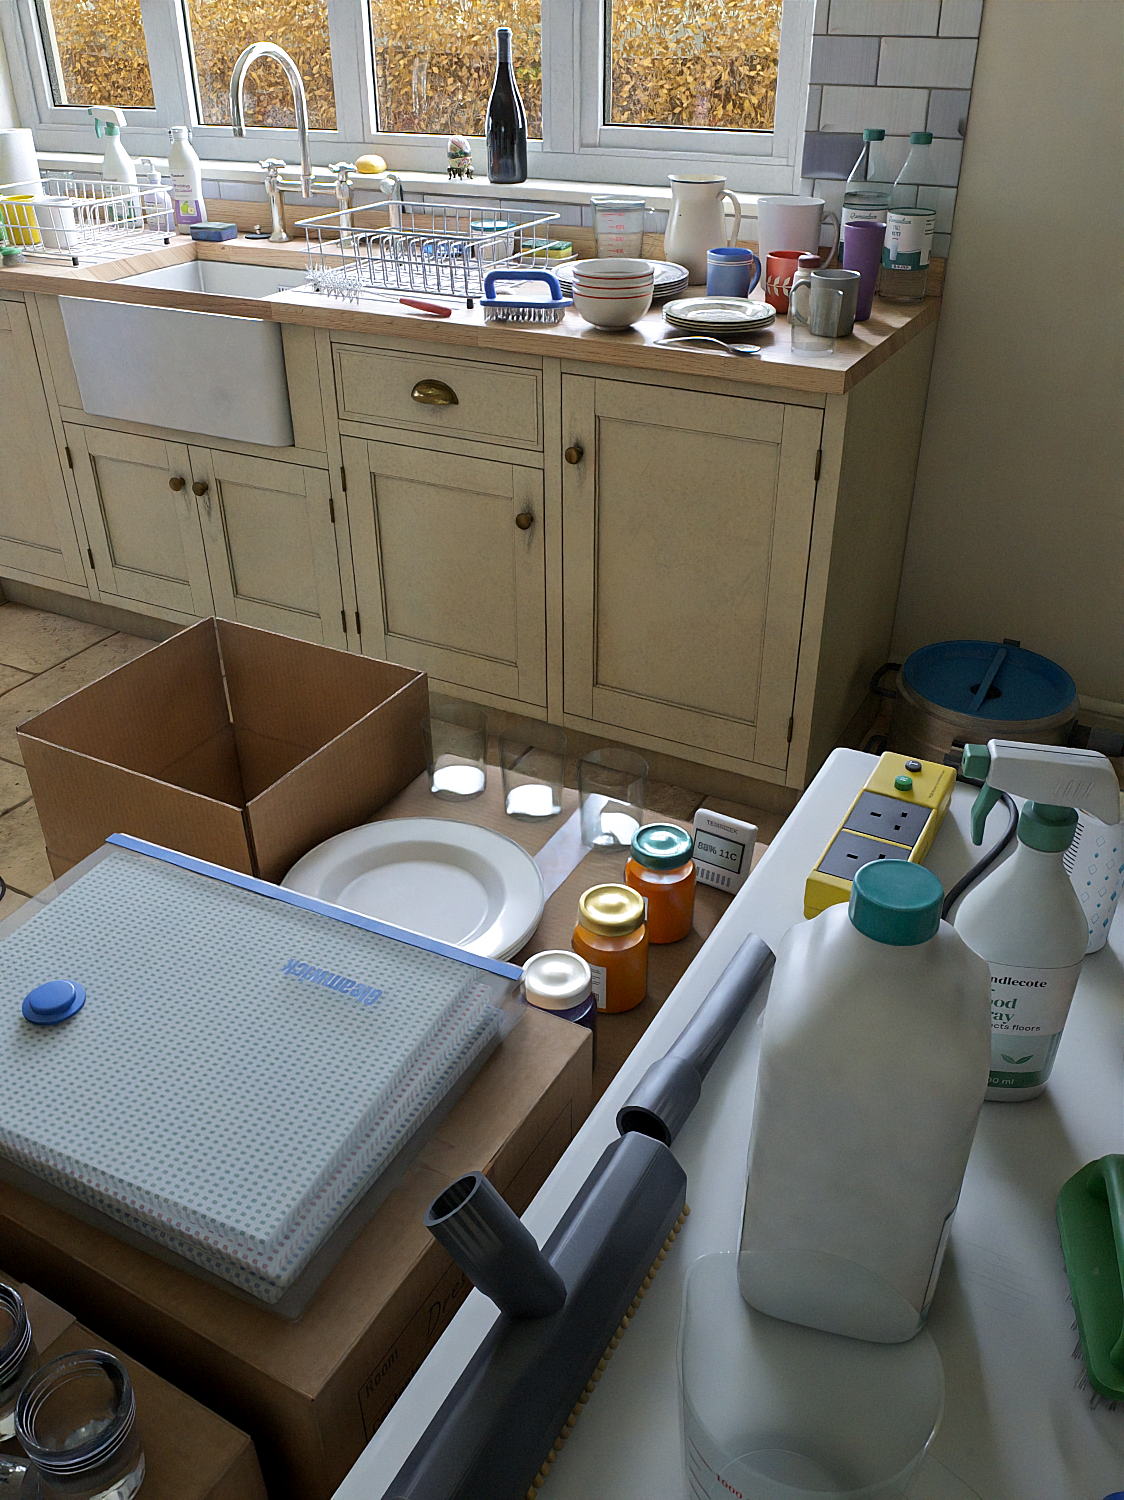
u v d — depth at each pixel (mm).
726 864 1281
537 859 1349
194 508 2741
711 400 2041
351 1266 748
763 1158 665
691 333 2070
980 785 1204
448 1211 689
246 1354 699
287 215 2920
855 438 2026
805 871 1098
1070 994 818
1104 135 2089
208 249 2891
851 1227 663
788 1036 629
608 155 2635
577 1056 902
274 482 2590
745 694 2292
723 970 989
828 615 2158
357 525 2537
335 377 2387
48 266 2660
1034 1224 782
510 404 2230
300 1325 715
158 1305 726
